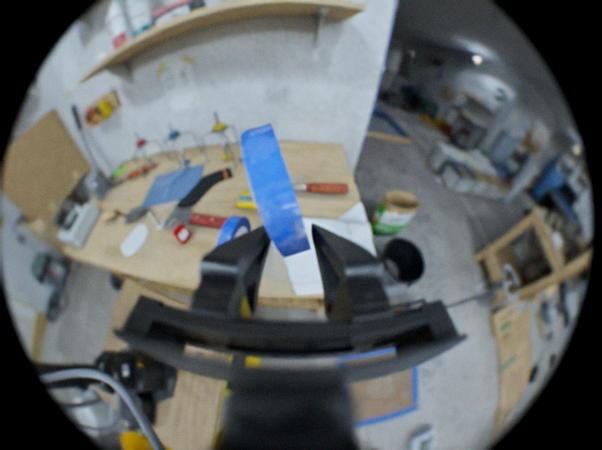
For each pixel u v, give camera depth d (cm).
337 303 8.1
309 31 34.1
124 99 42.5
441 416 47.2
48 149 29.3
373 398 67.2
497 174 178.1
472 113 227.3
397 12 130.6
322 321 6.1
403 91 463.7
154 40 23.6
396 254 109.5
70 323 64.4
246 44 37.2
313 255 40.0
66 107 29.0
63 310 68.0
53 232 40.5
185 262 38.0
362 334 5.3
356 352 6.9
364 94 51.7
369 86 48.7
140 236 41.3
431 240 134.1
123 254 37.5
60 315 63.3
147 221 44.9
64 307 69.2
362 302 6.4
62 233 31.3
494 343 68.8
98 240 39.4
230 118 61.1
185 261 38.2
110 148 61.1
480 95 189.3
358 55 39.5
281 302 81.9
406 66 451.3
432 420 47.5
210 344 6.2
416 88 379.3
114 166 72.2
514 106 119.2
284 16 29.7
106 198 51.9
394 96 372.8
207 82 47.0
